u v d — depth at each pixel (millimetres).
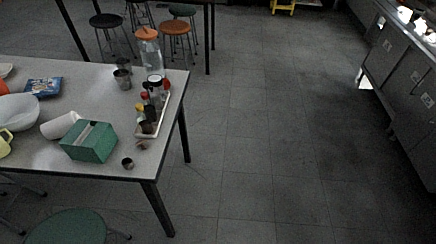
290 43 3222
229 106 2242
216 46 3022
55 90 1000
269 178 1727
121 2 3794
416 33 1535
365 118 2260
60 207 1476
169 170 1714
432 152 1558
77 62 1199
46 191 1541
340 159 1895
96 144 745
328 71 2795
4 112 886
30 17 3215
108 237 1376
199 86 2423
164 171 1706
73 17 3306
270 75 2652
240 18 3686
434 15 1678
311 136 2047
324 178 1760
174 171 1712
